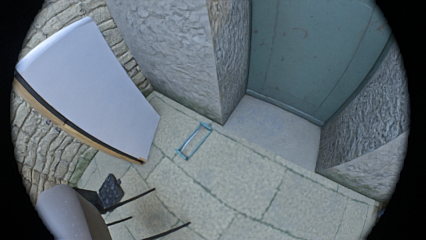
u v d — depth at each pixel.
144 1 0.351
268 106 1.020
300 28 0.423
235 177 0.708
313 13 0.306
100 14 0.485
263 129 0.890
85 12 0.360
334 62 0.401
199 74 0.609
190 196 0.664
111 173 0.801
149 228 0.508
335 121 0.563
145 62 0.931
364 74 0.270
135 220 0.540
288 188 0.578
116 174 0.795
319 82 0.565
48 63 0.141
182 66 0.643
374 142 0.163
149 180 0.756
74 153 0.682
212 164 0.791
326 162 0.495
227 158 0.802
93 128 0.418
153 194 0.684
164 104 1.251
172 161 0.842
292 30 0.465
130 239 0.423
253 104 1.061
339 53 0.343
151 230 0.499
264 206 0.546
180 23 0.391
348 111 0.427
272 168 0.693
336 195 0.402
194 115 1.089
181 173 0.776
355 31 0.188
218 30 0.388
